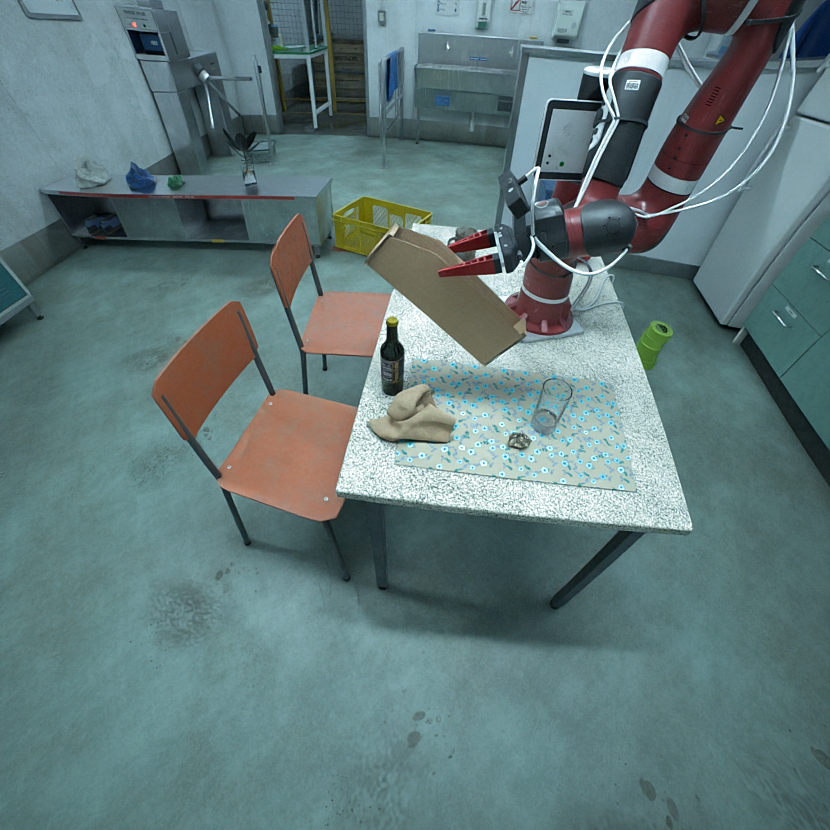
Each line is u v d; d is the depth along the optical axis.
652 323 2.066
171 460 1.692
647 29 0.609
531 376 1.027
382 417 0.921
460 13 3.877
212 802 0.979
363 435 0.894
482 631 1.308
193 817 0.960
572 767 1.053
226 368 1.110
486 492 0.813
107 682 1.140
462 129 4.739
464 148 4.707
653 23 0.603
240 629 1.274
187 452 1.724
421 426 0.861
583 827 0.972
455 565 1.458
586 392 0.998
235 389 1.975
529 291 1.088
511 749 1.081
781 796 1.033
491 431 0.909
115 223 2.853
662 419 1.946
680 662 1.234
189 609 1.302
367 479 0.823
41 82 2.539
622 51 0.649
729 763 1.066
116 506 1.533
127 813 0.964
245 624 1.286
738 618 1.325
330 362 2.117
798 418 1.902
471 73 3.929
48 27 2.569
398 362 0.892
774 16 0.580
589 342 1.132
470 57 4.085
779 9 0.575
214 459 1.708
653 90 0.641
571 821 0.979
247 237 2.770
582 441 0.899
